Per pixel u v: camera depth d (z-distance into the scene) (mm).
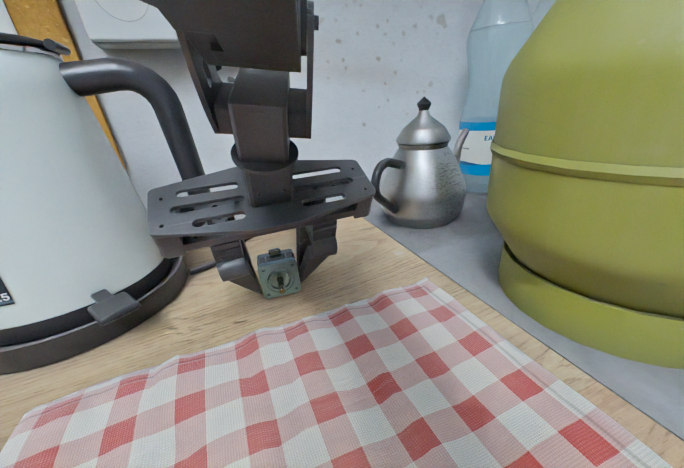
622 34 137
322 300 277
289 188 198
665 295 162
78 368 226
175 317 272
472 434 154
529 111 179
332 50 456
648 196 143
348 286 294
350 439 153
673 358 182
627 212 150
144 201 436
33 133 209
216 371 198
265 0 89
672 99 128
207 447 155
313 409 169
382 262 331
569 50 155
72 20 344
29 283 219
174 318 270
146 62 381
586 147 155
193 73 137
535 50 178
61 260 226
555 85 161
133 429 166
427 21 495
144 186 429
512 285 248
